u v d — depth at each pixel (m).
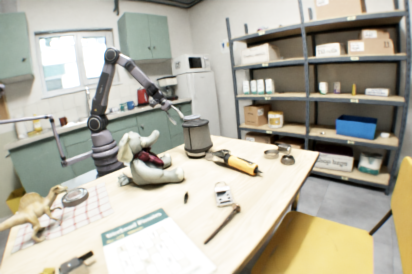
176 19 2.674
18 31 1.057
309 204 1.369
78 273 0.259
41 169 1.226
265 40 2.051
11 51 1.054
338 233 0.569
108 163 0.858
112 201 0.540
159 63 2.600
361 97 1.203
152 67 2.527
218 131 2.847
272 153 0.770
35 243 0.332
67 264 0.259
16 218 0.306
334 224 0.618
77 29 1.710
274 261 0.529
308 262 0.490
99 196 0.570
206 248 0.343
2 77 1.039
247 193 0.521
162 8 2.453
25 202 0.340
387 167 1.442
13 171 1.365
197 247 0.348
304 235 0.609
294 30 1.602
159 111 2.085
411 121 1.183
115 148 0.900
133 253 0.331
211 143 0.854
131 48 1.949
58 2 1.437
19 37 1.078
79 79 1.896
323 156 1.633
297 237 0.608
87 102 1.855
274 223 0.389
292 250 0.556
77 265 0.263
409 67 0.862
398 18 0.910
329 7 1.196
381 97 1.140
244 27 2.165
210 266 0.294
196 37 2.867
